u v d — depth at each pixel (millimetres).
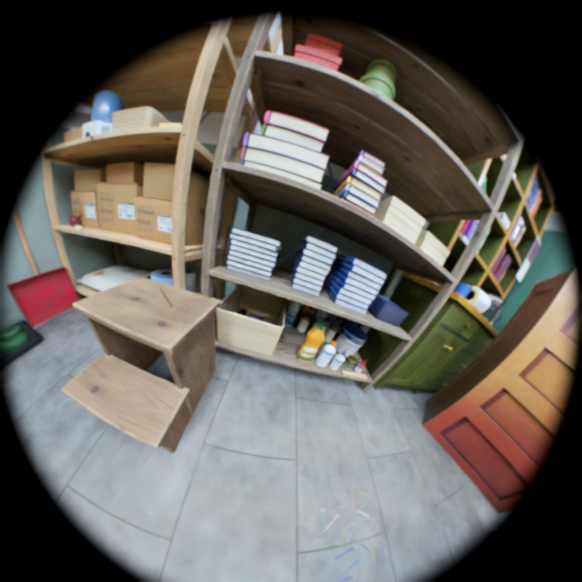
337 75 172
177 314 352
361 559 184
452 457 516
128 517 145
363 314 671
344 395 824
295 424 593
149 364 548
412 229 463
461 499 300
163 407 309
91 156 292
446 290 501
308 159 364
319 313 1044
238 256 548
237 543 200
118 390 277
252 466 403
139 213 431
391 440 609
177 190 350
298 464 448
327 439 564
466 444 477
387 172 497
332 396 793
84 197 365
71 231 359
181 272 524
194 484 296
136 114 198
